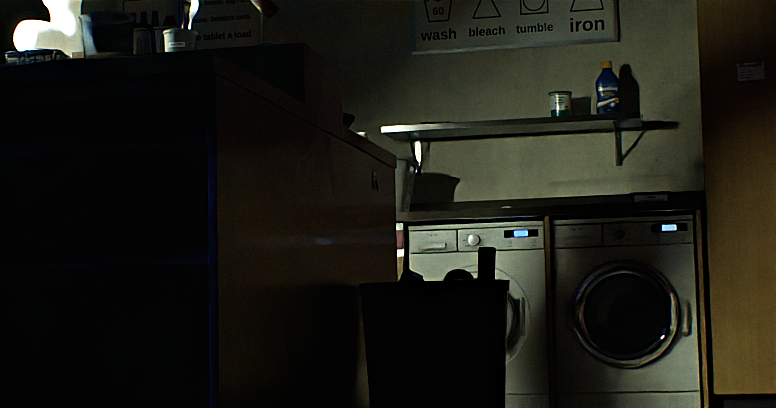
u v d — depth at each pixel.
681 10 6.671
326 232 3.504
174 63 2.753
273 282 3.063
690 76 6.636
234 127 2.853
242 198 2.883
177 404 2.716
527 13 6.820
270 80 3.385
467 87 6.865
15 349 2.799
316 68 3.474
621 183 6.664
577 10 6.768
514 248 6.152
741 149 5.958
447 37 6.896
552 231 6.125
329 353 3.484
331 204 3.562
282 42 7.091
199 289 2.726
